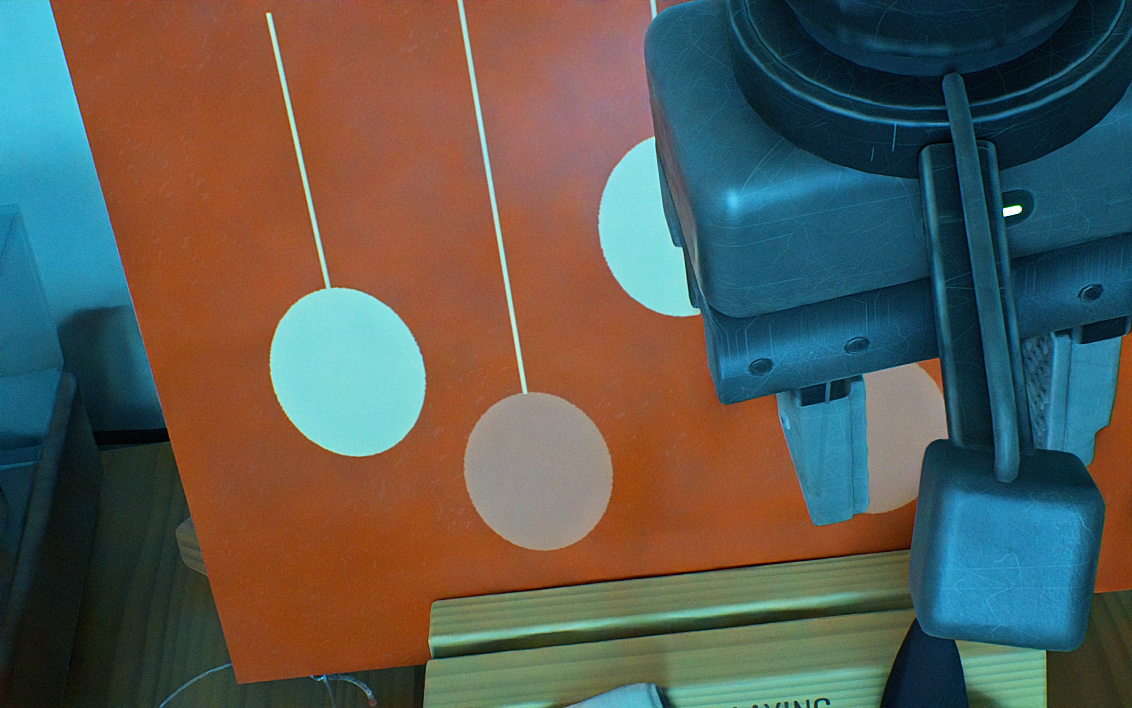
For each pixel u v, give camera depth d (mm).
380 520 634
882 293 369
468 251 585
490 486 628
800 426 401
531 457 622
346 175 573
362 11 547
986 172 325
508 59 555
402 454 622
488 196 576
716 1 373
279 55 554
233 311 596
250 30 550
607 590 641
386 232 582
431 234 582
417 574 645
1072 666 634
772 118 348
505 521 635
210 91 560
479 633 632
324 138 567
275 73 557
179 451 621
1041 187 353
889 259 359
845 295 366
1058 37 337
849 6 327
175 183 574
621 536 637
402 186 575
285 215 579
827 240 353
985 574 293
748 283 358
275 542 639
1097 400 410
